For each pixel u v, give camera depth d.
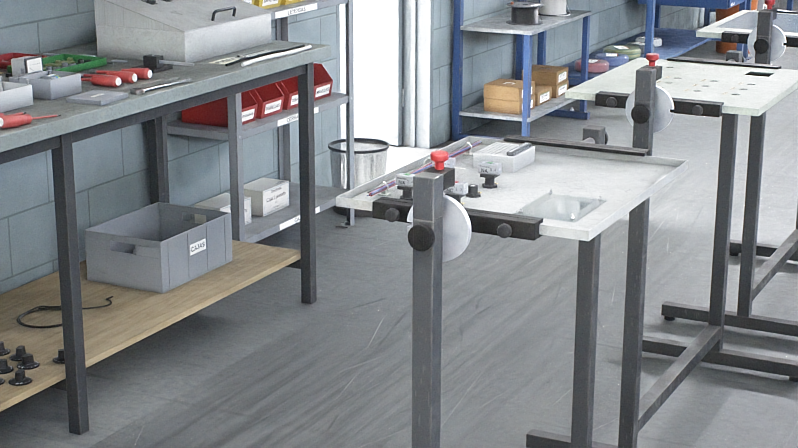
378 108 7.461
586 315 3.339
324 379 4.419
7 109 3.787
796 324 4.743
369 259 5.599
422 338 2.561
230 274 4.824
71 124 3.733
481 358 4.593
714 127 7.954
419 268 2.529
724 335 4.801
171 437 4.004
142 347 4.676
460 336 4.784
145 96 3.998
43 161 4.793
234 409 4.196
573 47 9.121
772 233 5.962
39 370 3.994
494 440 3.996
